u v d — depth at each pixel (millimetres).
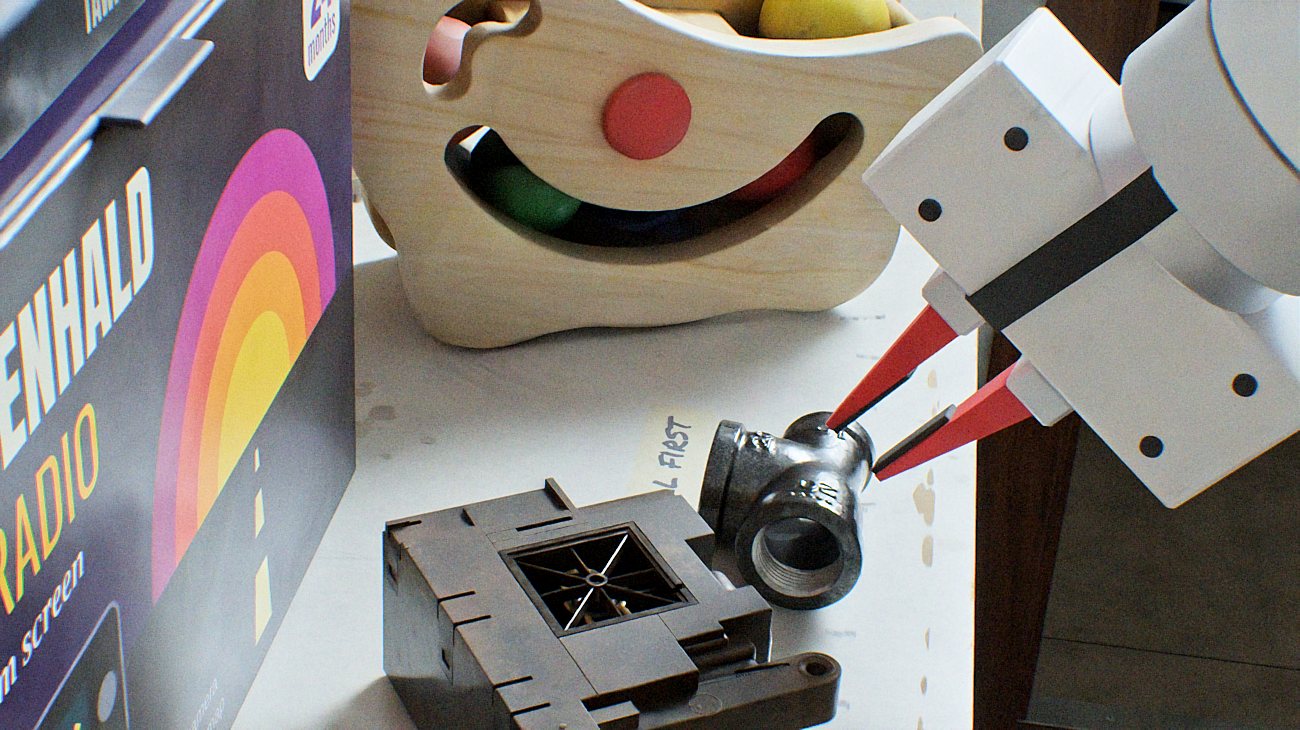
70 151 404
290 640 601
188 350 490
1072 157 527
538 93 701
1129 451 560
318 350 610
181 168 469
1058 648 1828
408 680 569
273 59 530
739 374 743
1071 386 558
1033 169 533
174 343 479
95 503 440
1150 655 1827
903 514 674
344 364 643
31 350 395
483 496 669
